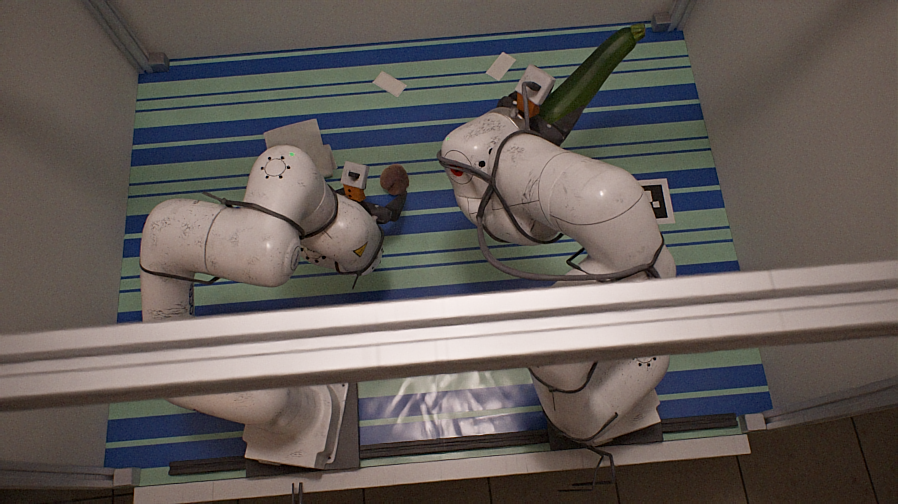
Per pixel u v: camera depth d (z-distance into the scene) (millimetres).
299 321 288
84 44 1109
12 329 867
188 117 1272
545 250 1168
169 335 287
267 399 790
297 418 897
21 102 926
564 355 287
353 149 1242
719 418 1048
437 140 1245
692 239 1170
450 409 1080
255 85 1293
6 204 876
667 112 1257
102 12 1141
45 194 964
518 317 292
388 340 291
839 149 837
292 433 948
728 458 1760
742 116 1093
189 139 1255
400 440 1065
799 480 1738
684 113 1255
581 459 1053
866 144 784
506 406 1080
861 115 789
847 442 1768
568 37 1317
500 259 1164
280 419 829
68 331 288
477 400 1084
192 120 1269
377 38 1308
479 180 776
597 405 770
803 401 918
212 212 715
